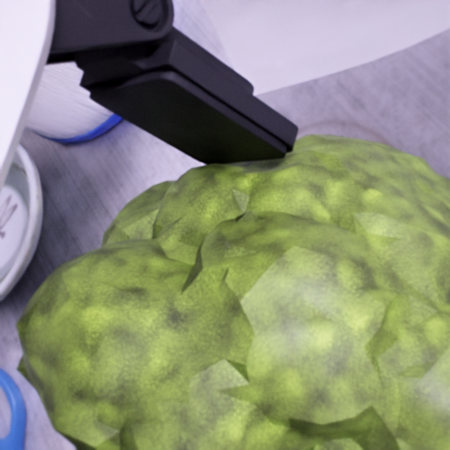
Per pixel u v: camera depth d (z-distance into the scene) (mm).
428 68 276
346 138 187
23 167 378
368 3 269
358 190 164
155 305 147
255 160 174
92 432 143
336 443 145
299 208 160
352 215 157
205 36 344
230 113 154
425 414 136
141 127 173
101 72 154
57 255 369
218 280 144
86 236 361
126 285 151
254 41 297
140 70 148
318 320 134
